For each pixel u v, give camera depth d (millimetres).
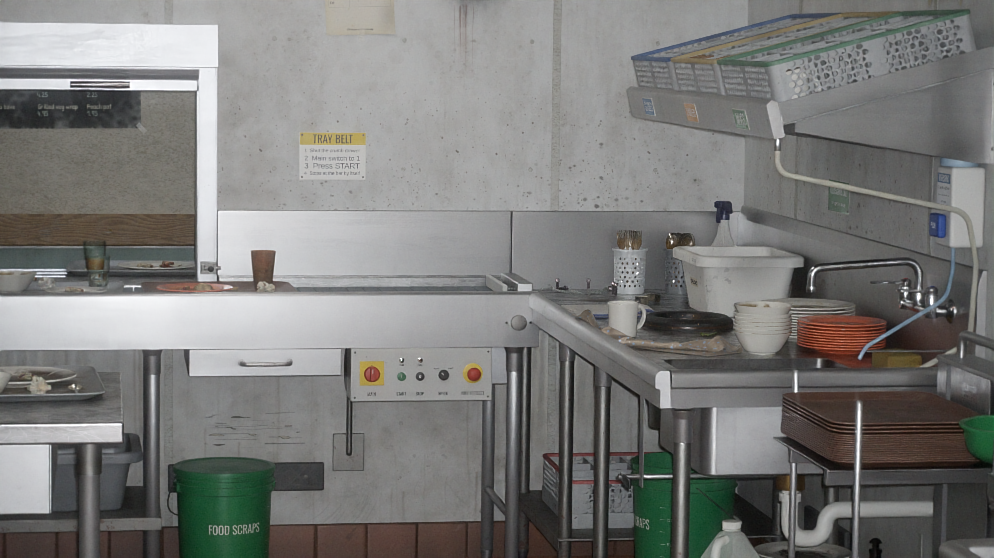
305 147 7806
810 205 7283
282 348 7285
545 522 7456
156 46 7539
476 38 7859
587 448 8043
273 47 7763
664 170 7994
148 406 7250
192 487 7442
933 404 5573
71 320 7183
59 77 7599
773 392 5742
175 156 9585
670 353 6362
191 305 7232
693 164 8007
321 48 7787
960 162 5825
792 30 6692
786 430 5551
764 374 5724
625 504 7384
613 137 7958
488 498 7921
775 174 7662
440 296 7343
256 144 7784
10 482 5017
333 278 7757
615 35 7927
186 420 7834
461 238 7892
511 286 7577
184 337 7238
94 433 4989
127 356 7786
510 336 7387
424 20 7828
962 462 5250
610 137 7956
